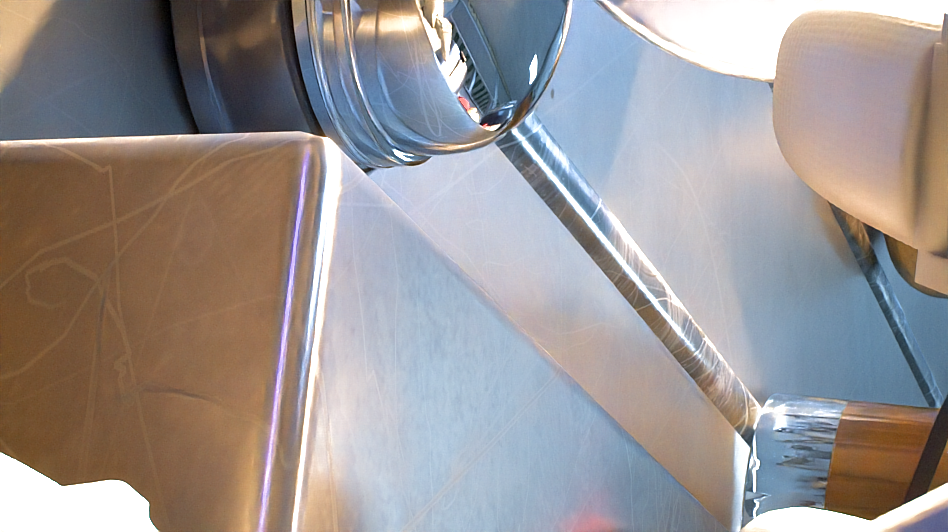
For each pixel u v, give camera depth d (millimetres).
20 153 218
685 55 437
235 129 298
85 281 211
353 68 292
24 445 207
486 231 414
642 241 519
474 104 297
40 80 262
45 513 153
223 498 199
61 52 266
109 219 212
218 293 206
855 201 223
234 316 205
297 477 200
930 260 215
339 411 208
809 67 229
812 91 228
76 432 206
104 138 217
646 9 431
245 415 201
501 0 292
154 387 205
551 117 453
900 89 214
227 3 288
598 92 485
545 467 268
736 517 613
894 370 886
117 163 214
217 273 207
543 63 307
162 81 292
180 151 212
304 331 204
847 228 775
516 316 431
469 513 242
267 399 201
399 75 292
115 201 212
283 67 292
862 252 800
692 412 565
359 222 213
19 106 257
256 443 200
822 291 736
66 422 207
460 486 240
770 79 440
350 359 211
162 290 208
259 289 205
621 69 503
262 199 207
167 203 211
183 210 210
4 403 209
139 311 208
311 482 202
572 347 466
